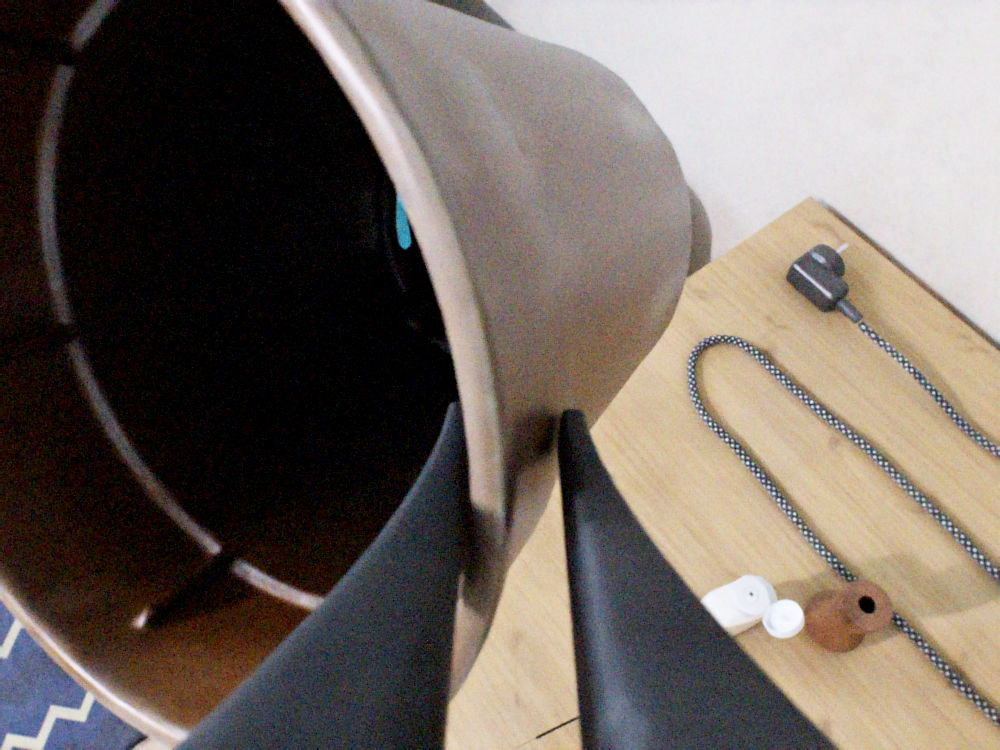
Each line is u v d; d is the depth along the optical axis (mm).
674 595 79
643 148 194
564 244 132
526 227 112
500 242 103
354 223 271
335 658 68
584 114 166
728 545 559
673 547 560
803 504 573
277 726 60
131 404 203
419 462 234
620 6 818
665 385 623
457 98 108
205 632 176
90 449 195
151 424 205
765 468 587
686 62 780
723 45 723
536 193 118
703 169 855
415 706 64
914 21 551
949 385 616
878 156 644
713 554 557
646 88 860
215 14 167
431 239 85
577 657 85
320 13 83
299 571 190
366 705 63
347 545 199
